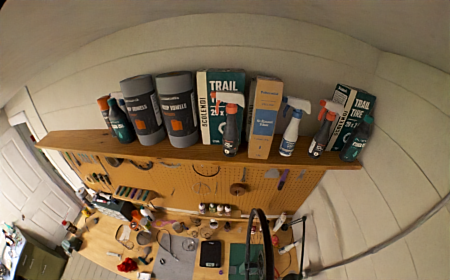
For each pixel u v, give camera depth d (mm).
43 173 1191
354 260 389
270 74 463
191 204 1046
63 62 391
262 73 464
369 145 451
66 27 138
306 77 453
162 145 541
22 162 824
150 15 287
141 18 294
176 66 460
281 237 1077
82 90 503
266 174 734
